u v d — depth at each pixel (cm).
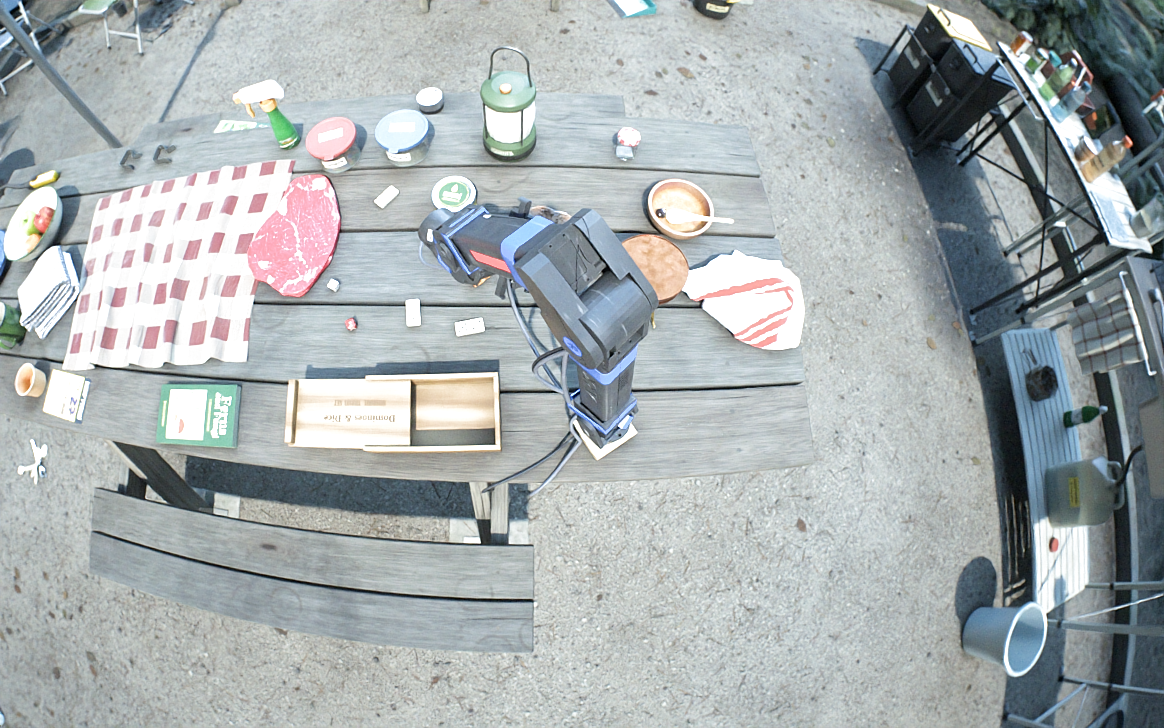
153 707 101.0
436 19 226.0
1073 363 153.8
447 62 211.7
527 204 71.6
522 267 38.7
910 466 140.1
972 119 177.9
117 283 83.9
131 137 198.7
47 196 89.6
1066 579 99.3
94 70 226.7
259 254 84.0
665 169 96.2
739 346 80.9
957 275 172.0
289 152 97.0
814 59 223.2
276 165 95.5
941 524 130.4
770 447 73.9
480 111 141.5
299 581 91.5
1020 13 277.4
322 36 222.7
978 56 154.0
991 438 142.2
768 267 81.9
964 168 199.0
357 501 137.6
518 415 76.1
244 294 83.6
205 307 81.2
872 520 133.3
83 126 205.1
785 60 221.2
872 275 170.9
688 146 98.4
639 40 220.8
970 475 136.6
